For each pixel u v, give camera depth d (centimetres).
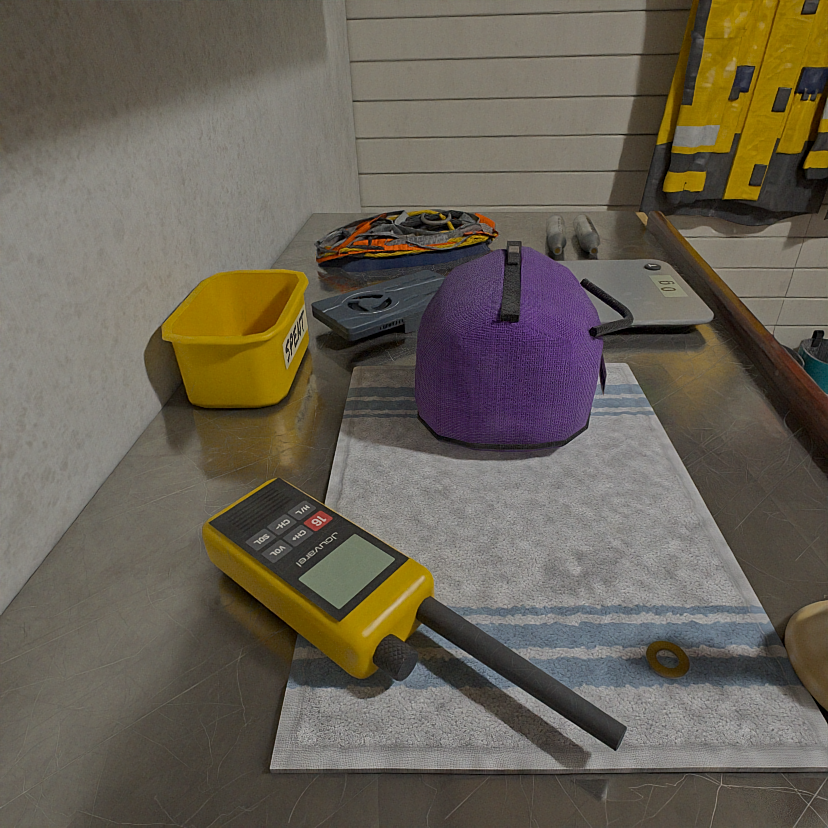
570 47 122.9
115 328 44.6
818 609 30.9
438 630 29.6
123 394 45.8
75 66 39.5
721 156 123.5
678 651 30.1
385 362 56.8
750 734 26.8
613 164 134.4
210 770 26.6
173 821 24.9
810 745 26.3
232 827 24.7
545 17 120.5
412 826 24.6
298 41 89.8
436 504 39.7
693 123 116.1
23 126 35.1
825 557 35.7
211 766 26.7
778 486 41.0
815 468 42.4
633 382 51.8
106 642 32.2
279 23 80.9
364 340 60.7
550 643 30.9
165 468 44.4
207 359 47.6
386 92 130.0
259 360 47.9
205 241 59.5
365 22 123.2
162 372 51.6
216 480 43.1
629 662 29.9
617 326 42.6
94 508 41.0
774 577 34.6
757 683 28.8
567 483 41.1
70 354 39.6
